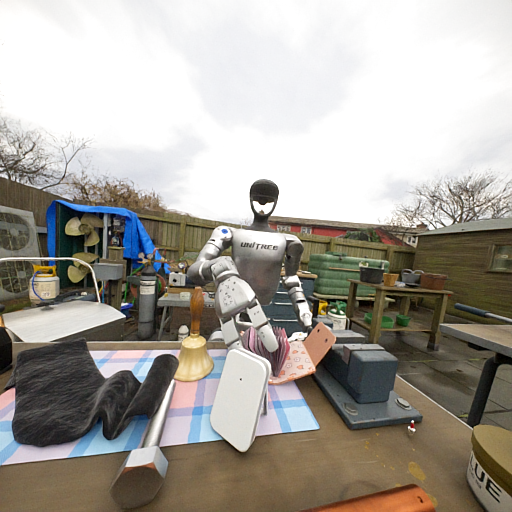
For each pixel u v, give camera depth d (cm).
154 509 15.1
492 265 554.5
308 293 193.9
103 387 24.5
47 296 223.6
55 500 15.1
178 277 189.4
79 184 404.2
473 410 56.0
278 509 15.8
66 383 26.2
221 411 21.7
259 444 21.1
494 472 16.4
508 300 331.9
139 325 179.1
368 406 26.9
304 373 30.5
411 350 216.4
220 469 18.3
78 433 19.5
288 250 66.6
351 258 392.5
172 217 407.6
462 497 18.0
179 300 168.2
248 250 61.2
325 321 41.8
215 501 16.0
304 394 29.6
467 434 25.1
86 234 275.1
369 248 517.7
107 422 20.1
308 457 20.2
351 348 29.2
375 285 202.1
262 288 63.4
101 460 18.1
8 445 18.5
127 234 275.6
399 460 20.9
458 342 256.2
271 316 188.2
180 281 190.7
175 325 221.4
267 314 187.1
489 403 139.0
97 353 34.6
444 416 27.9
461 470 20.4
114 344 38.4
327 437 22.7
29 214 279.1
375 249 521.8
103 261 160.0
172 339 187.5
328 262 383.6
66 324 95.5
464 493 18.3
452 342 254.0
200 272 48.2
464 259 396.3
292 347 39.1
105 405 20.8
